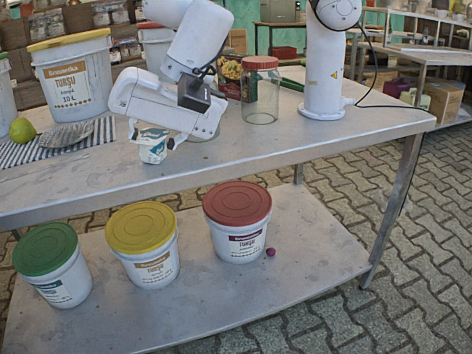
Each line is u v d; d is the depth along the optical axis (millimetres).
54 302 855
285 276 1024
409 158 778
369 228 1452
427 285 1093
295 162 582
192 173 509
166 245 917
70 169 528
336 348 917
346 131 625
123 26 1997
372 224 1480
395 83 2350
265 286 991
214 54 435
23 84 1737
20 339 755
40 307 882
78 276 888
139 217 985
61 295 844
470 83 3849
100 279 1020
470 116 2375
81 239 1210
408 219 1480
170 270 985
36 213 432
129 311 903
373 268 1039
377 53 2674
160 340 813
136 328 847
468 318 899
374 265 1028
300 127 649
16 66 1770
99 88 766
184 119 499
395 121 674
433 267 1169
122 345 789
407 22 3294
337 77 643
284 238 1195
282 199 1426
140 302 938
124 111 452
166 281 993
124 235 907
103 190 464
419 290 1076
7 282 1159
